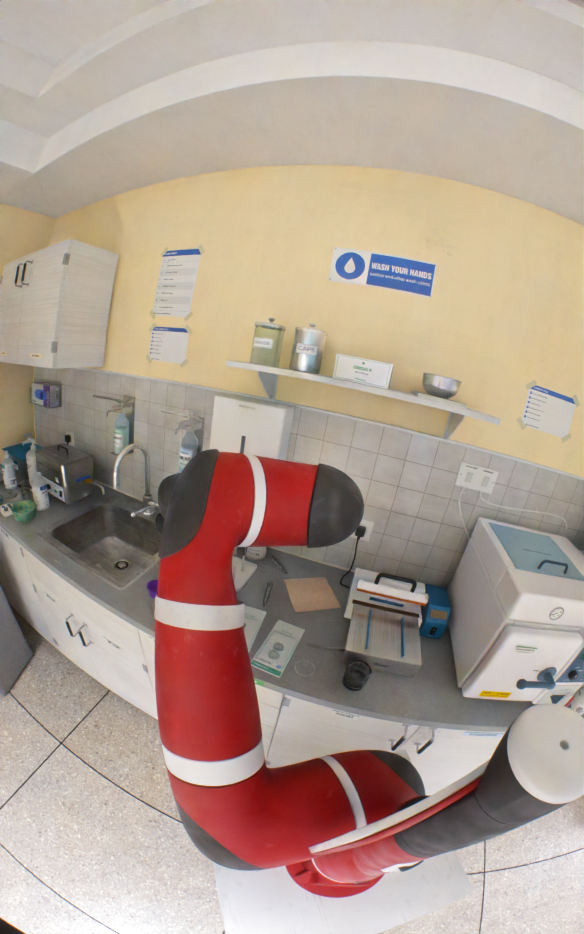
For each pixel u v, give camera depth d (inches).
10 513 38.33
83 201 41.39
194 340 45.28
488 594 28.71
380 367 33.93
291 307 40.52
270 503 11.98
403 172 31.26
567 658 20.73
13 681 34.86
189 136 26.61
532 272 30.79
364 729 27.13
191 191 38.74
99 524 50.26
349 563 47.73
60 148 23.52
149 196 40.44
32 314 38.48
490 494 39.60
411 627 33.38
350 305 38.57
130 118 20.57
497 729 21.71
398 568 45.87
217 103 20.27
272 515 12.05
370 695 26.31
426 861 9.46
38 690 37.06
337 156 30.73
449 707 24.72
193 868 17.06
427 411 39.59
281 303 40.70
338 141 27.22
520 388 35.44
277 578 43.12
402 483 42.52
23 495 45.08
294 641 32.39
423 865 9.14
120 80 16.19
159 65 15.38
